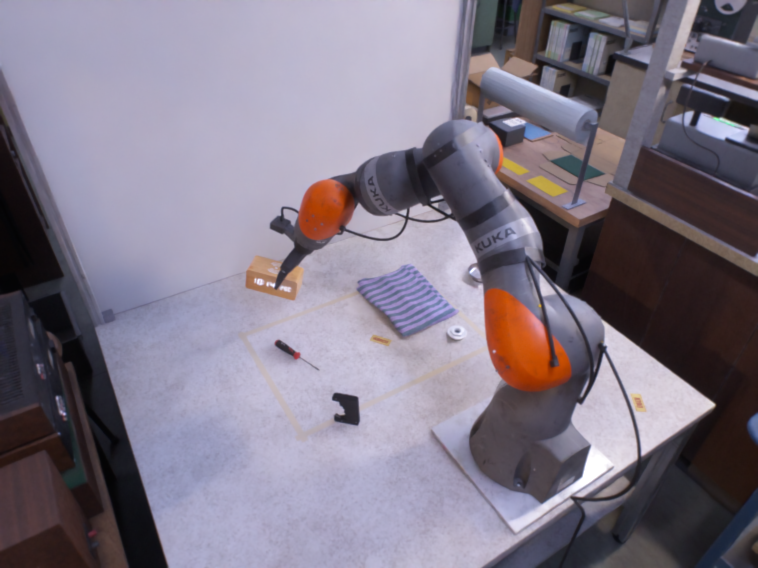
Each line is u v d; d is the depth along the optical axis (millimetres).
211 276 1798
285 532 1173
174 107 1450
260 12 1436
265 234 1821
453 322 1686
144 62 1355
